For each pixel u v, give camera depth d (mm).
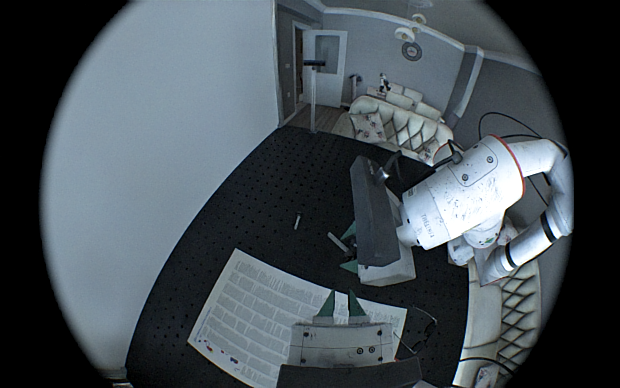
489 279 247
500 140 62
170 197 454
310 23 2066
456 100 2032
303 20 1816
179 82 312
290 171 768
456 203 104
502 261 210
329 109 3543
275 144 917
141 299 325
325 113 3361
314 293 445
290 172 763
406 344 314
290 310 412
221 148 644
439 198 119
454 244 470
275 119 991
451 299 375
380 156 863
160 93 270
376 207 132
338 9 1697
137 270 325
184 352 272
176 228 510
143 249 357
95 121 105
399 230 162
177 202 492
